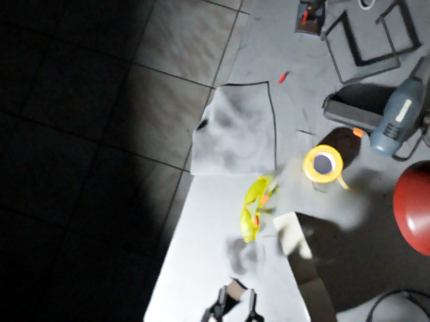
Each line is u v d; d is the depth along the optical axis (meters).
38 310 1.682
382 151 0.850
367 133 0.908
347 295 0.858
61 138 1.799
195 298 0.856
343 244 0.875
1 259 1.714
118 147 1.793
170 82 1.842
